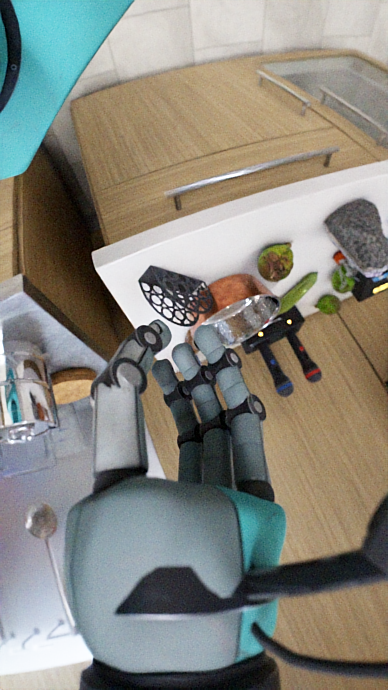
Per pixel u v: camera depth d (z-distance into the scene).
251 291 0.529
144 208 0.472
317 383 0.900
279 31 0.829
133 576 0.058
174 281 0.461
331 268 0.731
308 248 0.591
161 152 0.546
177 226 0.421
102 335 0.805
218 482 0.115
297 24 0.818
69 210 0.974
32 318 0.422
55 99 0.203
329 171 0.493
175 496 0.072
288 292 0.753
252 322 0.698
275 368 0.800
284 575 0.057
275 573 0.058
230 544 0.066
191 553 0.062
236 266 0.543
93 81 0.789
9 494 0.792
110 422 0.093
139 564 0.059
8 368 0.413
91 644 0.051
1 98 0.181
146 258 0.422
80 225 1.093
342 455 0.799
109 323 0.965
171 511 0.068
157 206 0.472
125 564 0.059
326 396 0.880
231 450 0.133
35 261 0.497
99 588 0.056
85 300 0.764
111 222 0.464
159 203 0.475
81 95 0.813
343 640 0.573
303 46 0.904
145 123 0.611
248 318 0.703
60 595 0.601
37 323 0.438
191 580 0.058
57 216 0.772
